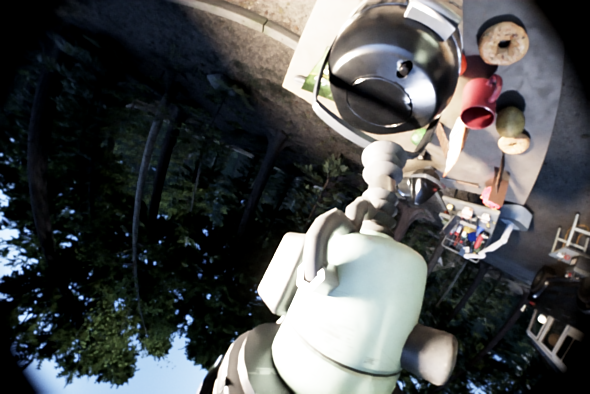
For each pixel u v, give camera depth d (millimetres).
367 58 81
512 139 140
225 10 588
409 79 77
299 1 512
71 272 1917
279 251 65
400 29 51
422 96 84
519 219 749
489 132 199
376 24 58
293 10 597
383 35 60
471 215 871
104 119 1438
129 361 3870
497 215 624
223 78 1745
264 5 583
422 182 556
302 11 590
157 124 2278
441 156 450
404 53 61
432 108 89
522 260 1467
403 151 55
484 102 124
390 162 52
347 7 149
